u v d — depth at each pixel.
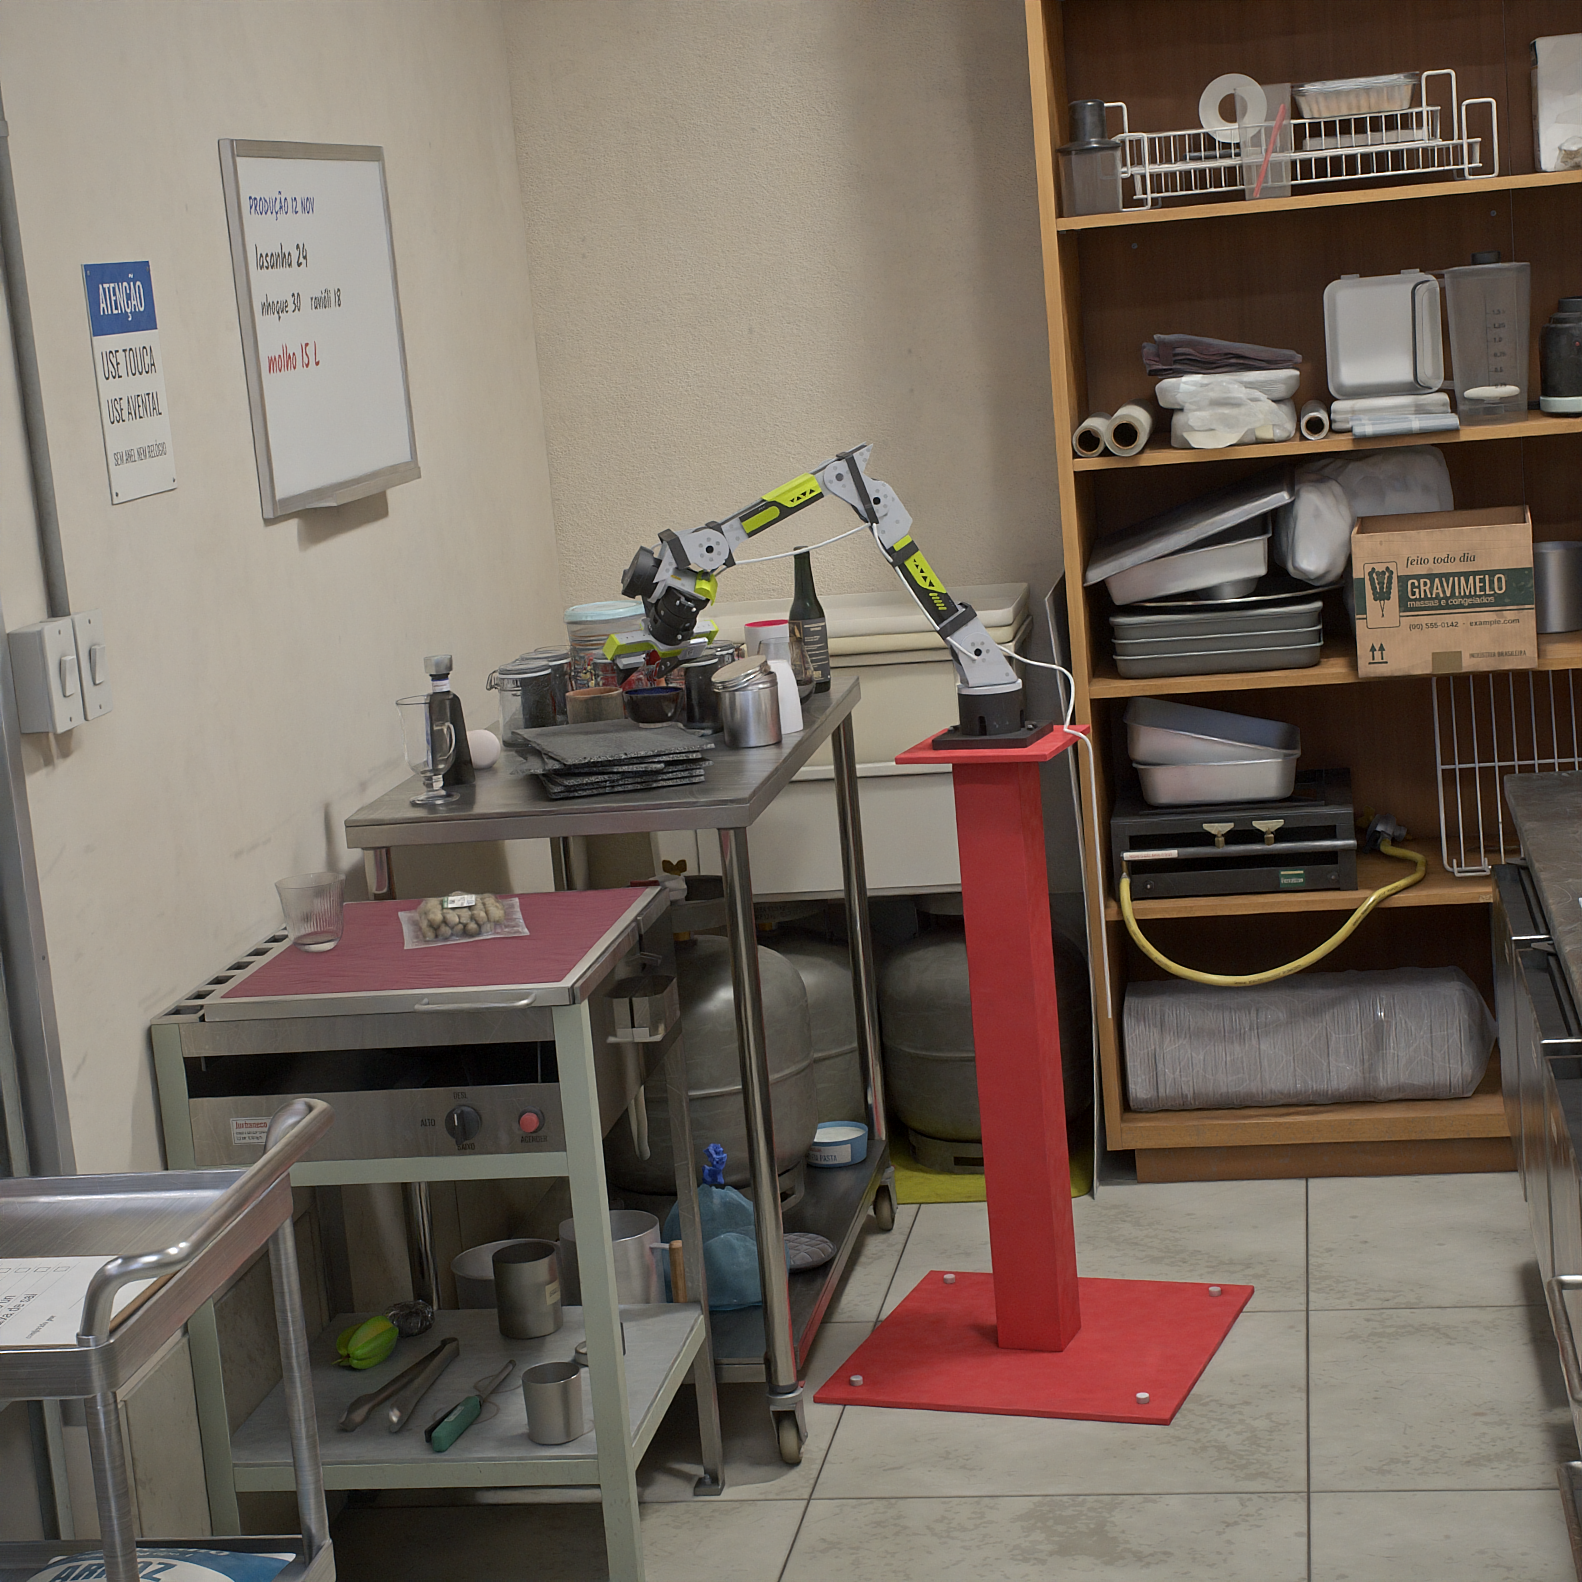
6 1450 3.456
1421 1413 4.208
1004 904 4.411
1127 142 5.064
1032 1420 4.300
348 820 4.104
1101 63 5.383
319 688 4.330
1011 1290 4.523
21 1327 2.447
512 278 5.509
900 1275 4.938
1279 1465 4.077
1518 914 4.361
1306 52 5.325
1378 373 5.112
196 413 3.920
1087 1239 5.031
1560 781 4.859
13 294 3.366
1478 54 5.281
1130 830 5.212
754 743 4.391
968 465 5.563
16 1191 2.807
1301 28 5.319
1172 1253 4.929
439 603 4.938
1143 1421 4.250
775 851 5.388
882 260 5.521
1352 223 5.364
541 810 4.057
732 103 5.514
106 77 3.694
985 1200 5.267
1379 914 5.577
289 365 4.252
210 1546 2.840
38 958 3.350
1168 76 5.369
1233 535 5.302
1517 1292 4.629
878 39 5.452
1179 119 5.379
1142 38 5.365
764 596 5.668
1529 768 5.486
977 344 5.521
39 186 3.480
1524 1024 3.932
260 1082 3.969
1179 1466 4.101
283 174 4.275
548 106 5.568
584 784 4.116
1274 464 5.461
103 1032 3.516
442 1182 4.748
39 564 3.417
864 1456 4.226
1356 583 4.947
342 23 4.617
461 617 5.058
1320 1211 5.069
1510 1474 3.988
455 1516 4.151
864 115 5.480
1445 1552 3.780
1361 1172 5.229
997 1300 4.534
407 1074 3.681
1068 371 5.083
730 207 5.548
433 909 3.860
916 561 4.329
